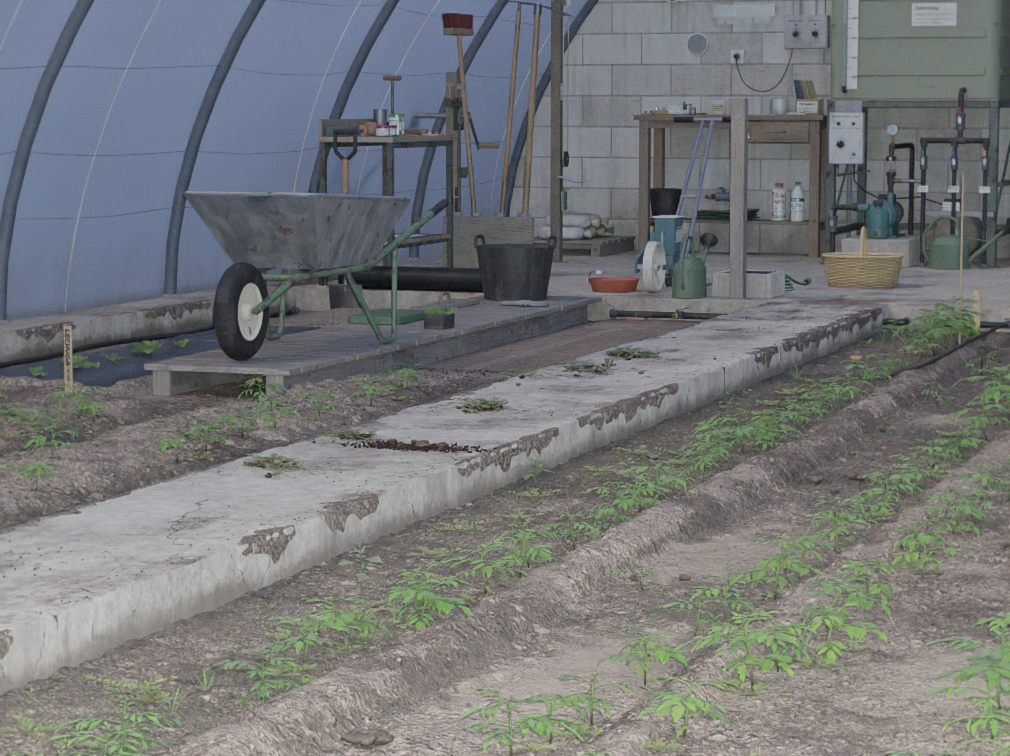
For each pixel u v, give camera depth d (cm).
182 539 567.2
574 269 1478.7
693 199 1654.5
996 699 461.4
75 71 1106.8
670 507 648.5
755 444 813.3
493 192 1673.5
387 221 1014.6
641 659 484.1
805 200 1629.6
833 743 430.3
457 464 685.2
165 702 461.3
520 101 1661.9
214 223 972.7
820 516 627.6
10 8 1025.5
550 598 553.1
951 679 478.7
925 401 937.8
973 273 1448.1
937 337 1180.6
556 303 1231.2
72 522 589.6
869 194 1615.3
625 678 489.4
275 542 576.2
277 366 936.9
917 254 1522.6
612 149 1669.7
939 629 523.5
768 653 499.7
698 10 1640.9
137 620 516.6
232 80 1254.4
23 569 531.0
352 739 435.8
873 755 421.6
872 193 1614.6
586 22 1667.0
